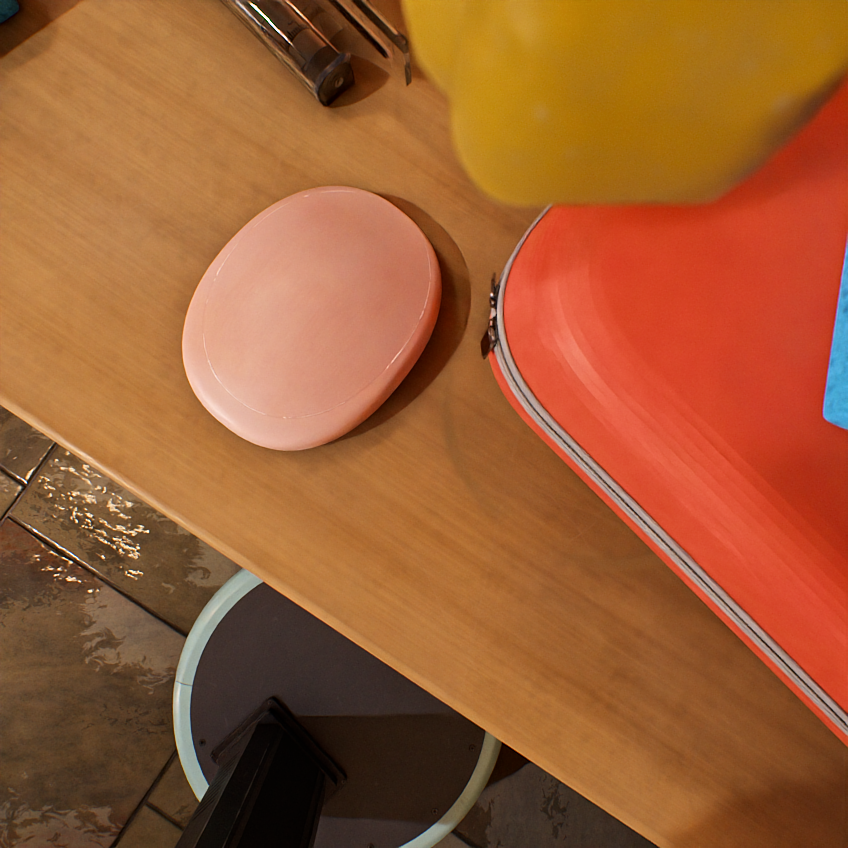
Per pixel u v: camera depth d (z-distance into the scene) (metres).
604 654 0.189
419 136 0.198
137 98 0.198
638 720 0.188
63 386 0.192
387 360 0.176
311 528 0.190
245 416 0.178
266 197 0.196
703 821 0.186
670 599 0.190
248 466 0.191
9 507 0.938
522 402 0.152
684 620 0.190
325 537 0.190
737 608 0.139
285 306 0.169
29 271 0.194
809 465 0.111
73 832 0.908
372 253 0.176
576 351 0.116
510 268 0.144
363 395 0.176
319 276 0.170
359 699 0.729
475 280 0.196
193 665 0.729
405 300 0.177
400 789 0.723
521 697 0.188
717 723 0.188
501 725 0.187
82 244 0.195
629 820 0.186
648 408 0.113
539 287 0.120
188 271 0.194
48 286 0.194
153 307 0.194
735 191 0.115
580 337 0.115
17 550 0.934
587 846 0.917
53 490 0.939
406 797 0.723
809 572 0.111
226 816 0.534
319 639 0.733
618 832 0.920
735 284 0.114
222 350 0.175
